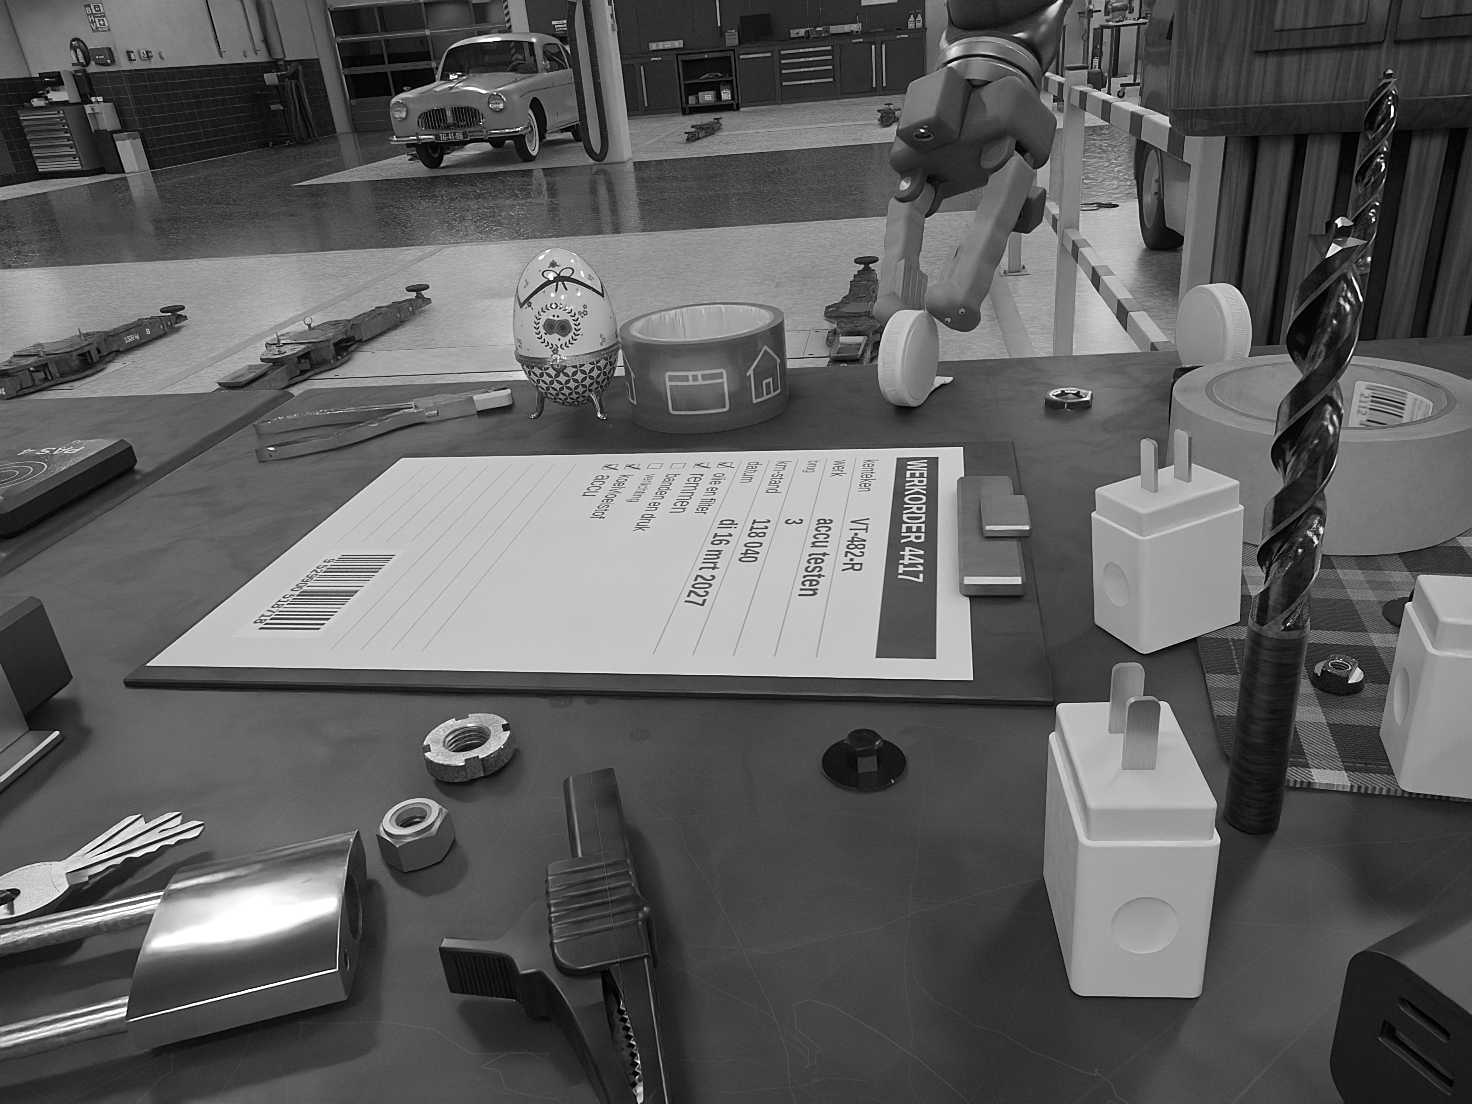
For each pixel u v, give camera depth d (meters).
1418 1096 0.192
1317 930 0.247
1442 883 0.257
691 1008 0.242
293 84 19.168
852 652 0.365
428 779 0.327
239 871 0.271
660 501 0.500
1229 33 0.900
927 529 0.448
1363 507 0.390
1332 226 0.219
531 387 0.701
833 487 0.498
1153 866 0.219
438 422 0.649
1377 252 0.934
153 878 0.297
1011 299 4.934
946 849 0.280
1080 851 0.220
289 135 19.522
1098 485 0.483
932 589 0.401
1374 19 0.839
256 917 0.255
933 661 0.356
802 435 0.575
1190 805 0.214
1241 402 0.468
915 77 17.872
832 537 0.449
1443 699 0.270
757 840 0.289
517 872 0.286
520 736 0.343
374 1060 0.237
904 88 18.048
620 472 0.538
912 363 0.582
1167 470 0.360
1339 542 0.397
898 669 0.353
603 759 0.328
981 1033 0.230
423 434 0.630
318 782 0.330
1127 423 0.550
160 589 0.466
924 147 0.618
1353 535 0.395
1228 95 0.918
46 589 0.476
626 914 0.243
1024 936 0.252
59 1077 0.241
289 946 0.247
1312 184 0.922
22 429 0.707
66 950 0.275
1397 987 0.190
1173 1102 0.212
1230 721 0.316
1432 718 0.272
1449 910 0.199
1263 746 0.265
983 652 0.359
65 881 0.284
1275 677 0.256
